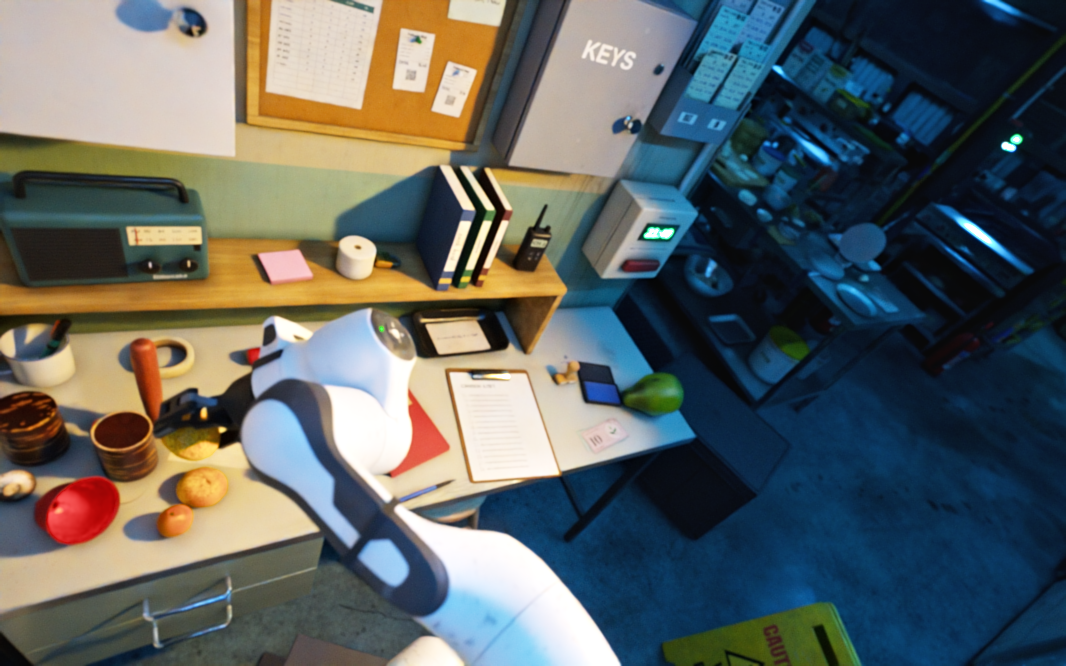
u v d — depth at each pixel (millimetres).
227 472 991
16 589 780
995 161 2839
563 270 1555
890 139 4797
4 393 943
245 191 981
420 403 1256
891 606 2435
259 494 986
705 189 2866
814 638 1520
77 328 1055
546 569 499
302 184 1017
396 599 443
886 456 3217
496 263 1301
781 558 2382
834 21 5690
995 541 3053
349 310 1323
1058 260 4177
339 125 948
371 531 445
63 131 670
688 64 1143
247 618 1508
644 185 1385
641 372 1632
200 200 885
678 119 1199
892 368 4016
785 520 2548
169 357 1098
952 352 4017
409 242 1231
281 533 956
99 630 936
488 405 1322
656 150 1337
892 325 2489
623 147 1157
